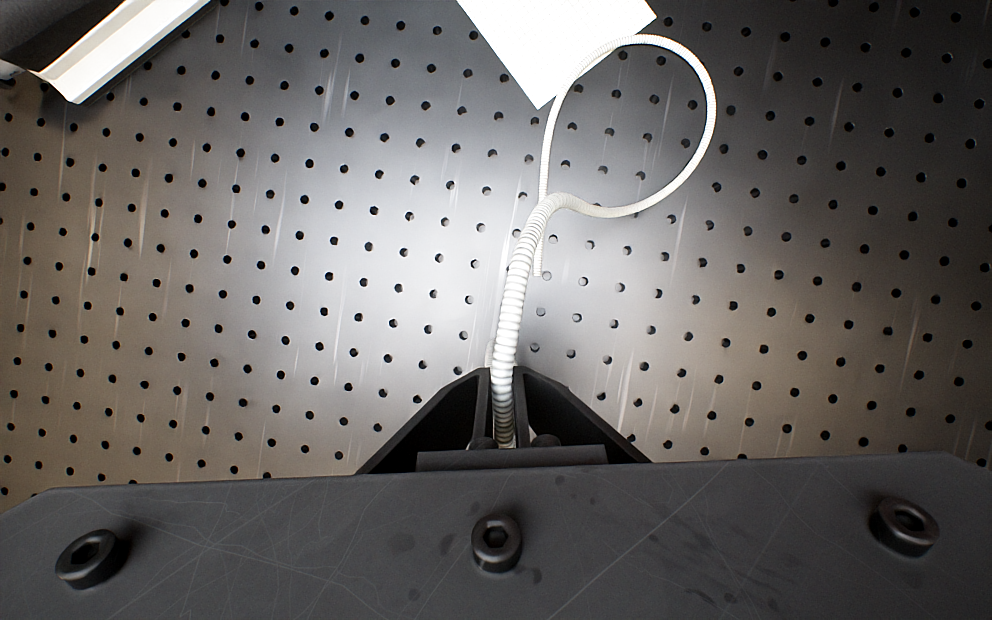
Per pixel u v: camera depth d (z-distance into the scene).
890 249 0.308
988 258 0.305
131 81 0.336
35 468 0.356
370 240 0.330
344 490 0.050
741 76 0.309
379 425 0.349
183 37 0.333
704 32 0.309
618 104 0.315
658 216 0.317
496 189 0.323
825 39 0.306
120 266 0.343
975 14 0.298
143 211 0.340
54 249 0.346
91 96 0.332
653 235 0.318
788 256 0.313
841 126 0.306
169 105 0.335
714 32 0.308
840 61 0.304
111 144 0.339
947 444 0.313
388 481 0.051
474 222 0.325
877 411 0.314
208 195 0.336
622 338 0.323
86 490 0.052
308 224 0.333
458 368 0.343
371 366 0.335
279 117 0.330
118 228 0.342
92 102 0.337
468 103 0.321
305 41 0.326
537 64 0.316
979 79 0.300
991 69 0.299
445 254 0.328
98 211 0.342
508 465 0.056
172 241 0.340
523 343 0.327
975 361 0.309
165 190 0.338
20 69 0.310
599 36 0.313
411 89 0.323
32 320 0.350
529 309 0.326
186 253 0.340
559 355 0.326
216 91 0.332
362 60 0.333
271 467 0.344
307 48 0.326
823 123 0.307
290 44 0.328
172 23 0.320
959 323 0.308
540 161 0.320
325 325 0.336
